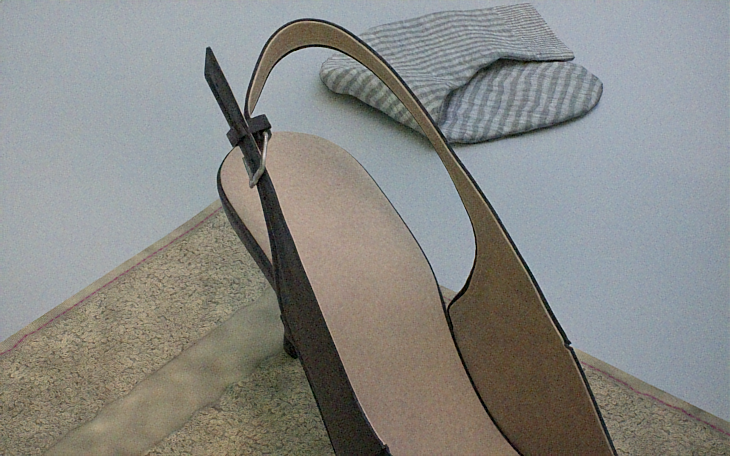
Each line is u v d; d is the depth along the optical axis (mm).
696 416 603
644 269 677
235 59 805
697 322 650
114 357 630
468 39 801
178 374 622
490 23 821
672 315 654
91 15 838
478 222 558
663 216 705
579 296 663
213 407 608
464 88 776
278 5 845
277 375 621
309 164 603
